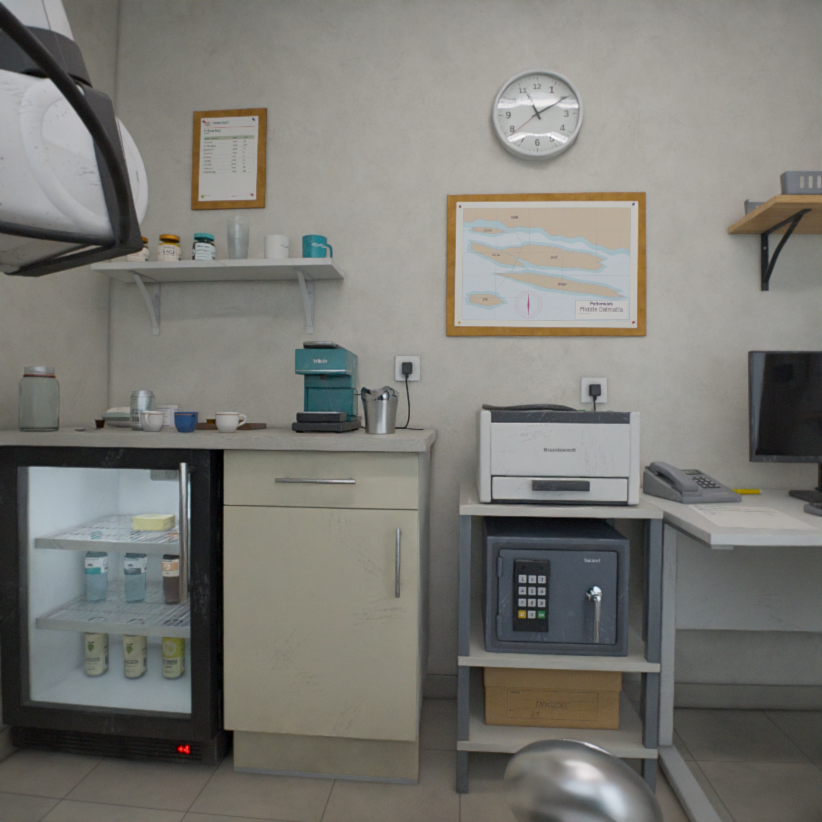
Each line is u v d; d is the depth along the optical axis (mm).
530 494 1446
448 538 1946
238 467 1459
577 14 1913
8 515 1513
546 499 1444
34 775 1474
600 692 1494
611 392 1902
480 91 1940
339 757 1501
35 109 279
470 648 1493
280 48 1999
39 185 280
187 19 2029
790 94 1853
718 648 1871
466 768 1443
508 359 1931
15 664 1511
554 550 1455
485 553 1521
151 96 2039
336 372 1601
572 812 908
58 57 295
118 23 2051
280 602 1449
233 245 2012
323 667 1439
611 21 1903
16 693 1511
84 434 1442
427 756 1606
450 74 1949
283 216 1997
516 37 1930
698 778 1497
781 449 1596
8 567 1512
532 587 1445
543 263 1912
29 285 1655
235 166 2002
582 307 1901
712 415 1874
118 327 2047
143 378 2039
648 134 1893
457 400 1945
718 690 1859
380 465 1428
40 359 1705
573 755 958
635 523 1895
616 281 1892
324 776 1503
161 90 2036
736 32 1868
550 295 1910
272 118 2001
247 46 2009
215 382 2016
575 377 1912
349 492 1434
